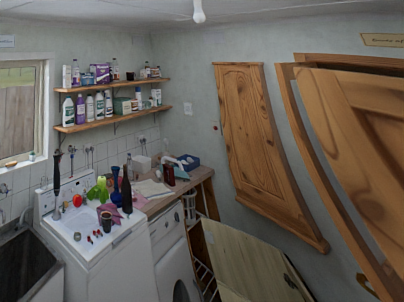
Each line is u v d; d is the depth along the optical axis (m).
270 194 2.479
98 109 2.639
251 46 2.769
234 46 2.885
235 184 2.642
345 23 2.351
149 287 1.936
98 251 1.723
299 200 2.410
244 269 2.557
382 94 1.091
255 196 2.542
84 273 1.669
